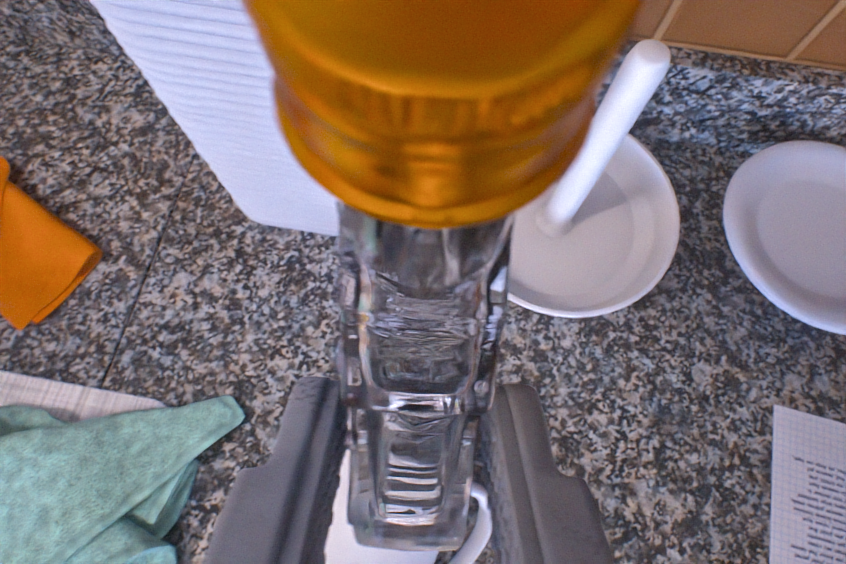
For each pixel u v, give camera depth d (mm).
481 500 331
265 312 393
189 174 437
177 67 249
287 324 390
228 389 371
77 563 301
